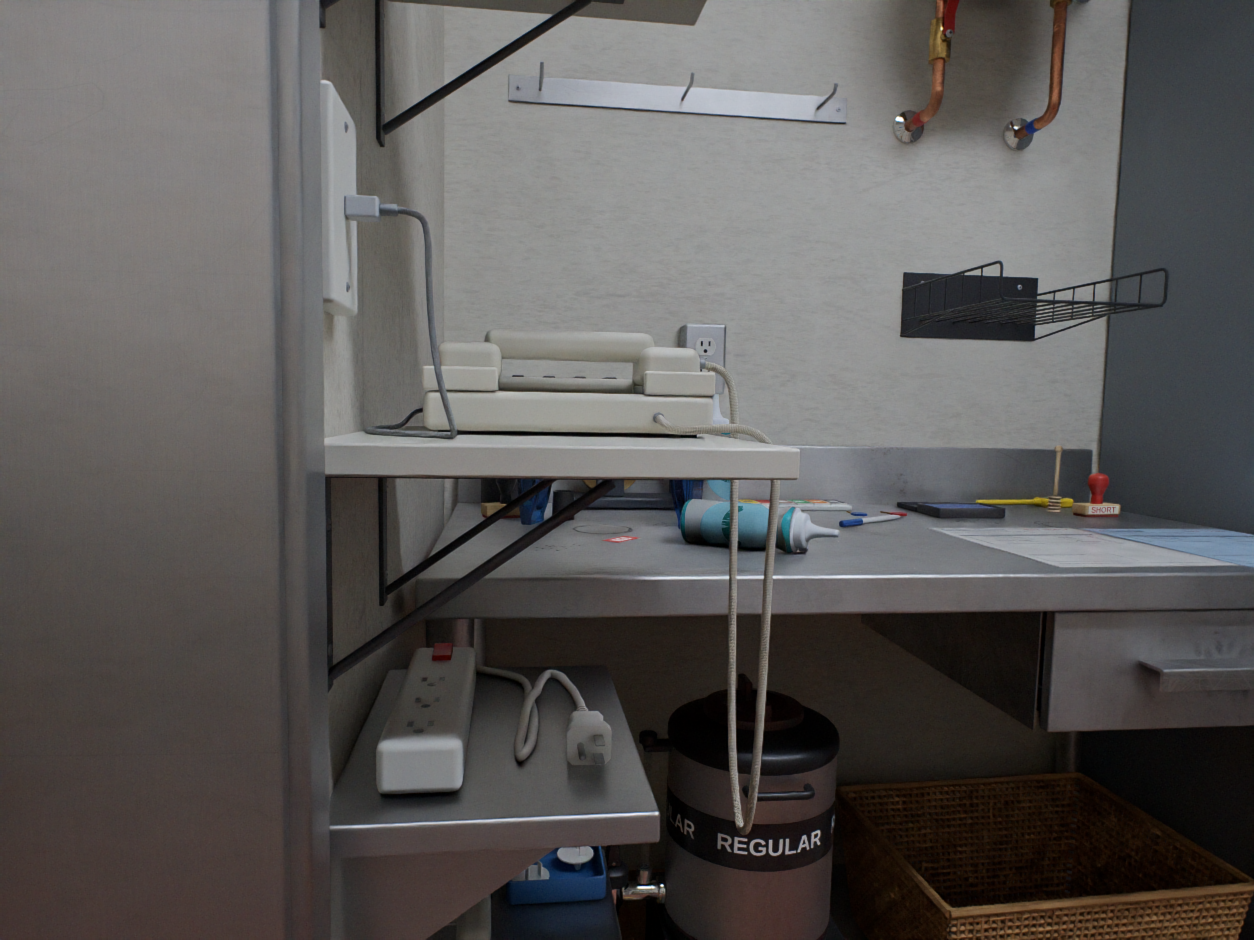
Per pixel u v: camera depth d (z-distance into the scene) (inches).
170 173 14.40
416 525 38.64
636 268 54.69
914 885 43.22
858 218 56.30
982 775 61.31
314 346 16.14
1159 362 54.29
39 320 14.34
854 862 51.02
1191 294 51.77
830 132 55.52
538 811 19.76
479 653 53.01
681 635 57.37
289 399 15.37
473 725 24.94
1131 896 41.59
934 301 57.39
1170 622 35.18
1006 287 57.97
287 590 15.67
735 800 24.49
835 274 56.44
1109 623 34.82
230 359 14.80
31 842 15.12
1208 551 39.95
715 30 53.95
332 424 20.41
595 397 22.70
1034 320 58.46
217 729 15.36
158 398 14.71
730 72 54.31
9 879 15.13
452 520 45.55
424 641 42.64
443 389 18.61
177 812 15.40
